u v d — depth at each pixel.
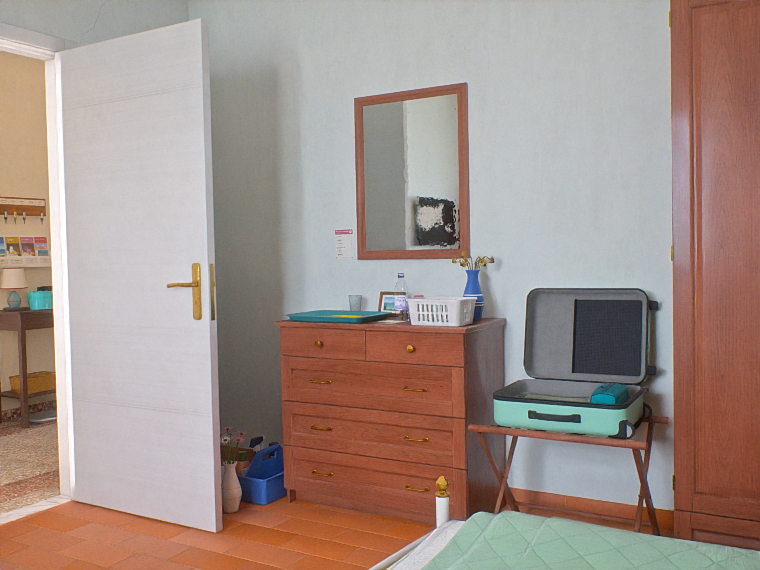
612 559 1.494
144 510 3.322
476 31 3.398
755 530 2.381
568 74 3.197
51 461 4.282
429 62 3.521
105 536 3.118
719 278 2.406
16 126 5.440
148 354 3.269
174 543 3.028
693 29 2.420
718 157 2.393
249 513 3.362
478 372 3.126
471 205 3.445
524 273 3.331
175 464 3.215
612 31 3.099
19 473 4.055
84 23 3.657
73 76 3.442
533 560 1.517
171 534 3.126
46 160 5.653
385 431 3.205
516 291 3.353
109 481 3.430
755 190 2.344
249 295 4.123
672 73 2.450
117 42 3.288
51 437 4.854
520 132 3.314
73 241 3.487
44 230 5.639
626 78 3.079
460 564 1.531
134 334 3.308
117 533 3.149
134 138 3.259
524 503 3.116
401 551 1.682
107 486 3.438
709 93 2.398
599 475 3.200
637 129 3.065
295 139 3.925
